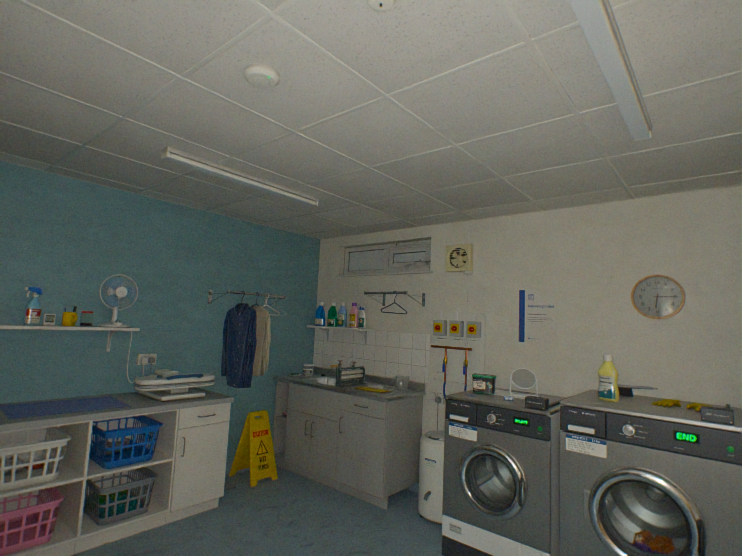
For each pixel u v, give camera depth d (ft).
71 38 4.967
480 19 4.345
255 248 14.301
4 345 9.255
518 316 11.304
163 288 11.916
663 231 9.433
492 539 8.531
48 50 5.221
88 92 6.188
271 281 14.767
